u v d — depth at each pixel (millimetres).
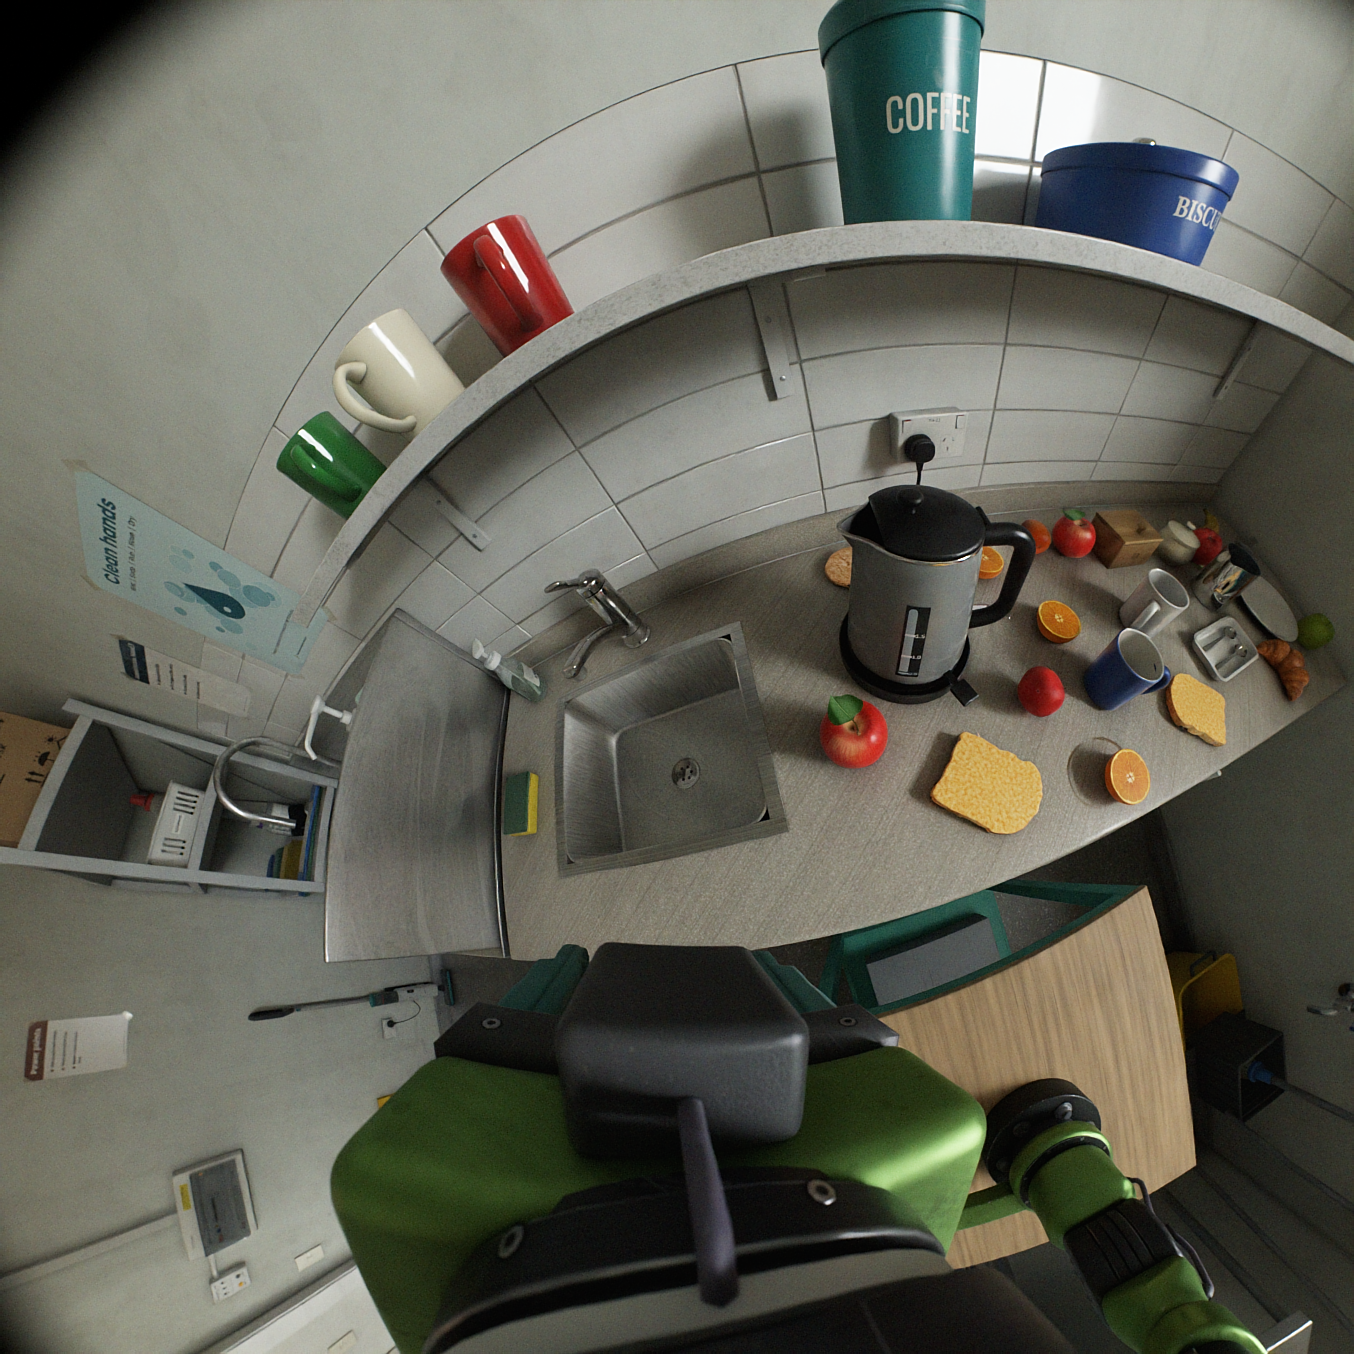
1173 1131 158
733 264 90
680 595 583
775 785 434
